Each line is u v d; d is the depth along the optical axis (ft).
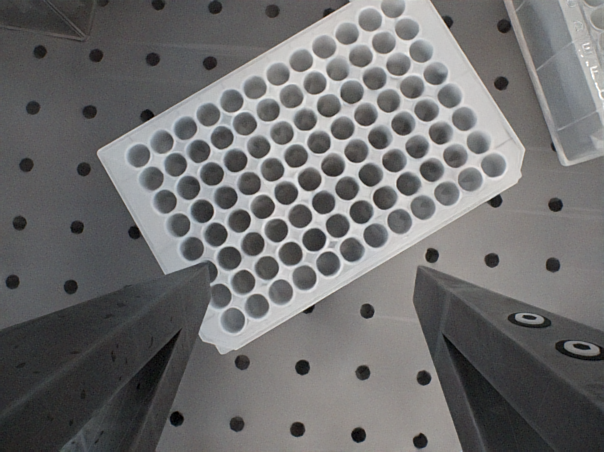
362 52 0.537
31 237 0.662
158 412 0.277
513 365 0.212
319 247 0.641
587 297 0.639
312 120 0.563
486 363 0.239
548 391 0.186
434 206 0.506
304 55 0.534
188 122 0.537
